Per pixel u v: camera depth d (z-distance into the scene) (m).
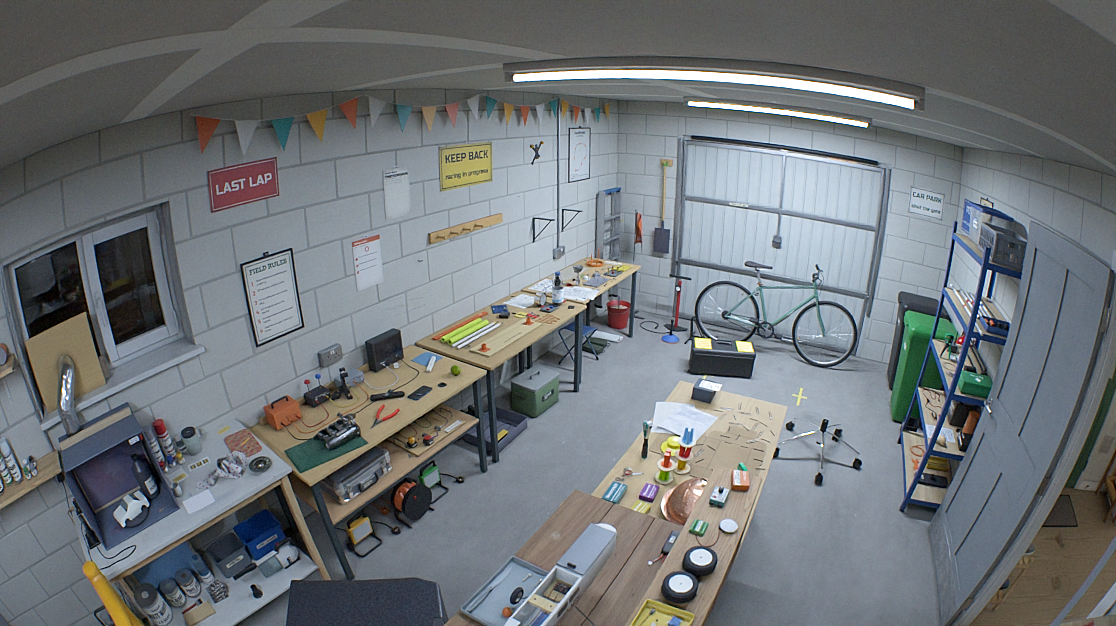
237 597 1.755
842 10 0.574
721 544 1.135
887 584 1.976
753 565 2.341
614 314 5.336
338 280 2.668
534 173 4.133
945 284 2.735
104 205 1.382
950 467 2.628
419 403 2.595
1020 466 1.369
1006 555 1.257
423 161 3.044
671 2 0.734
